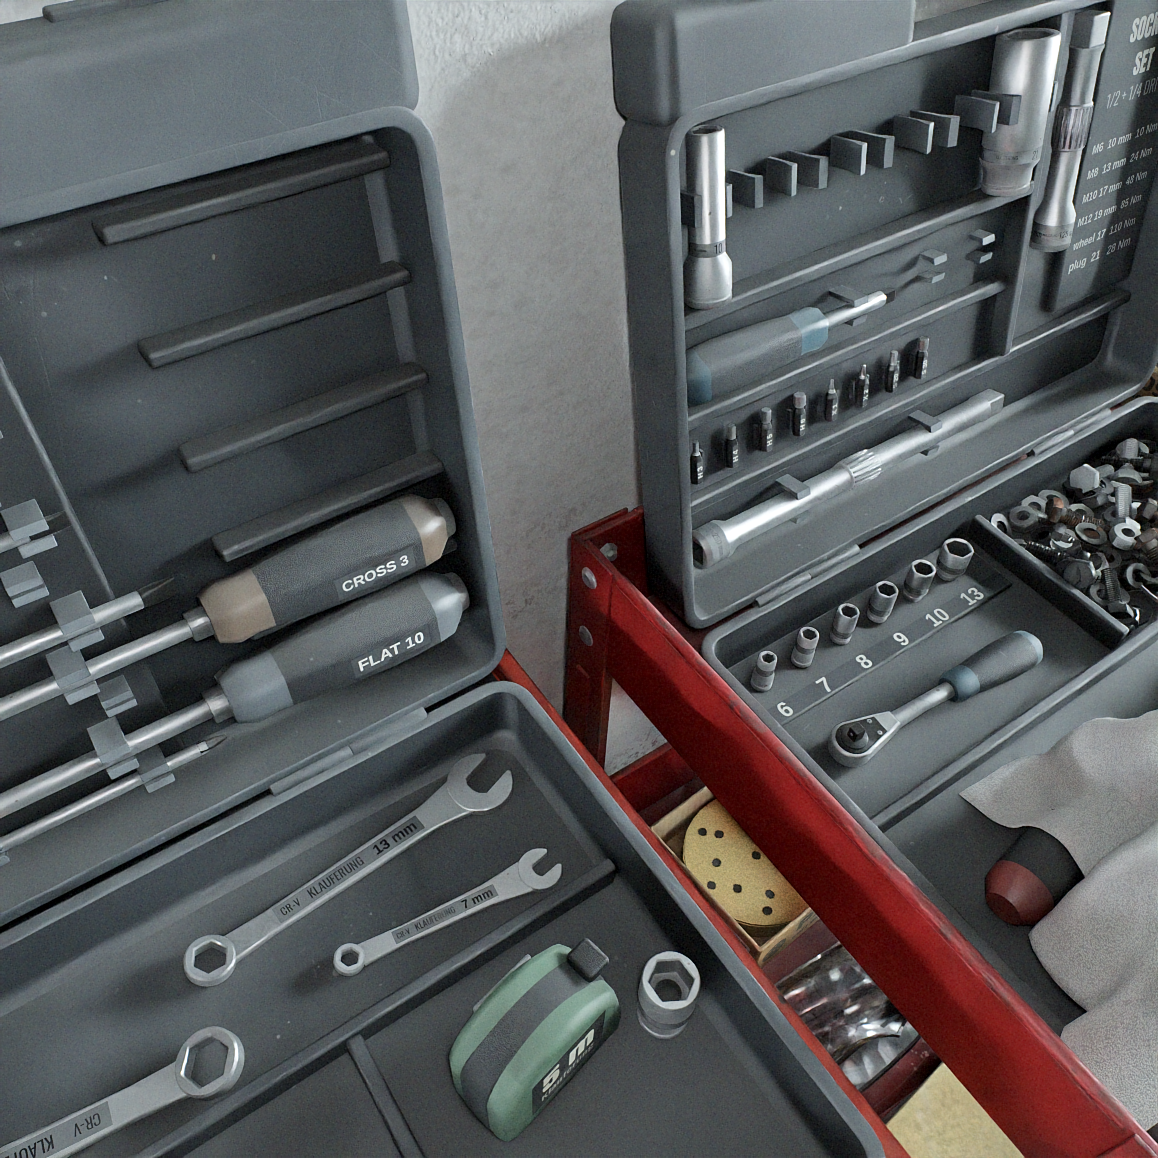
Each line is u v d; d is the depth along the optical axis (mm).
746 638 592
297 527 428
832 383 577
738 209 490
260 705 444
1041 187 610
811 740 572
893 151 529
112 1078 424
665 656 537
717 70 407
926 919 429
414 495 449
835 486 605
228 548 416
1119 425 720
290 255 381
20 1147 401
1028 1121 430
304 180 354
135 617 425
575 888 467
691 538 532
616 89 423
